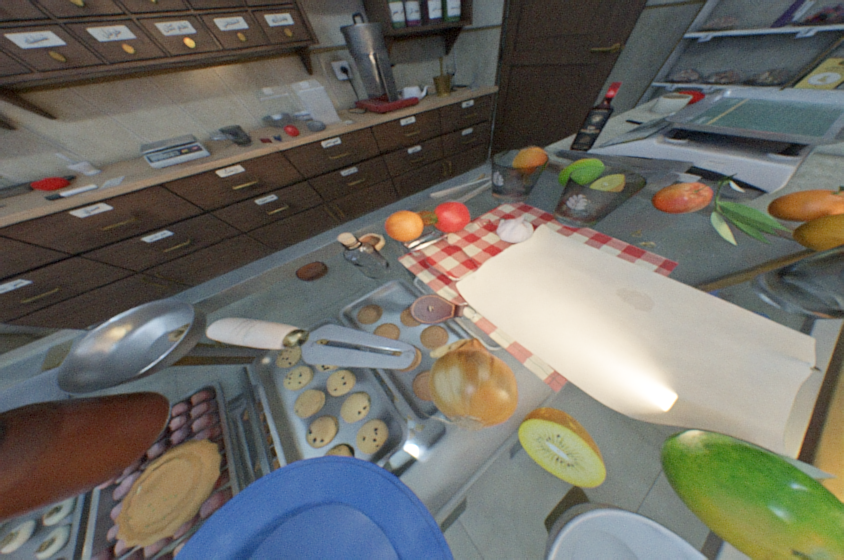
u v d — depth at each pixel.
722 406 0.168
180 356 0.218
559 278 0.262
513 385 0.147
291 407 0.400
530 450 0.151
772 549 0.099
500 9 1.401
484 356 0.159
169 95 0.907
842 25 1.078
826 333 0.204
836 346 0.201
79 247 0.822
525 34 1.472
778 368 0.181
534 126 1.911
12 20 0.578
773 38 1.314
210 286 0.314
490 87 1.370
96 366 0.217
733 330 0.205
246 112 1.076
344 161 1.169
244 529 0.136
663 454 0.139
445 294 0.261
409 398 0.386
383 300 0.545
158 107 0.913
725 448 0.122
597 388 0.182
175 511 0.147
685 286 0.241
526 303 0.243
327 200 1.282
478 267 0.260
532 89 1.700
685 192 0.290
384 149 1.253
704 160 0.382
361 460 0.151
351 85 1.197
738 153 0.360
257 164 0.954
